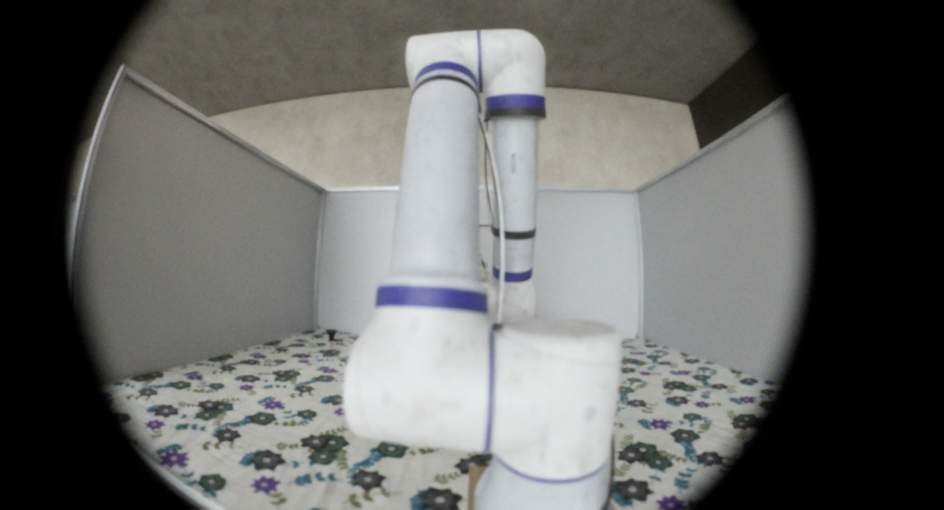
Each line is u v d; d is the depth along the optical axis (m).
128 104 0.492
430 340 0.306
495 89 0.529
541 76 0.514
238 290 1.001
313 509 0.288
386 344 0.319
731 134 0.707
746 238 0.682
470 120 0.453
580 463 0.243
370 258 1.604
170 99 0.625
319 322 1.581
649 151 1.630
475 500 0.317
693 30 1.003
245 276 1.046
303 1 1.081
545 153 1.690
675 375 0.752
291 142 1.870
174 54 1.211
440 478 0.399
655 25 1.065
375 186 1.754
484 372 0.290
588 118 1.701
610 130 1.676
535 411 0.262
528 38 0.484
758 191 0.621
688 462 0.322
